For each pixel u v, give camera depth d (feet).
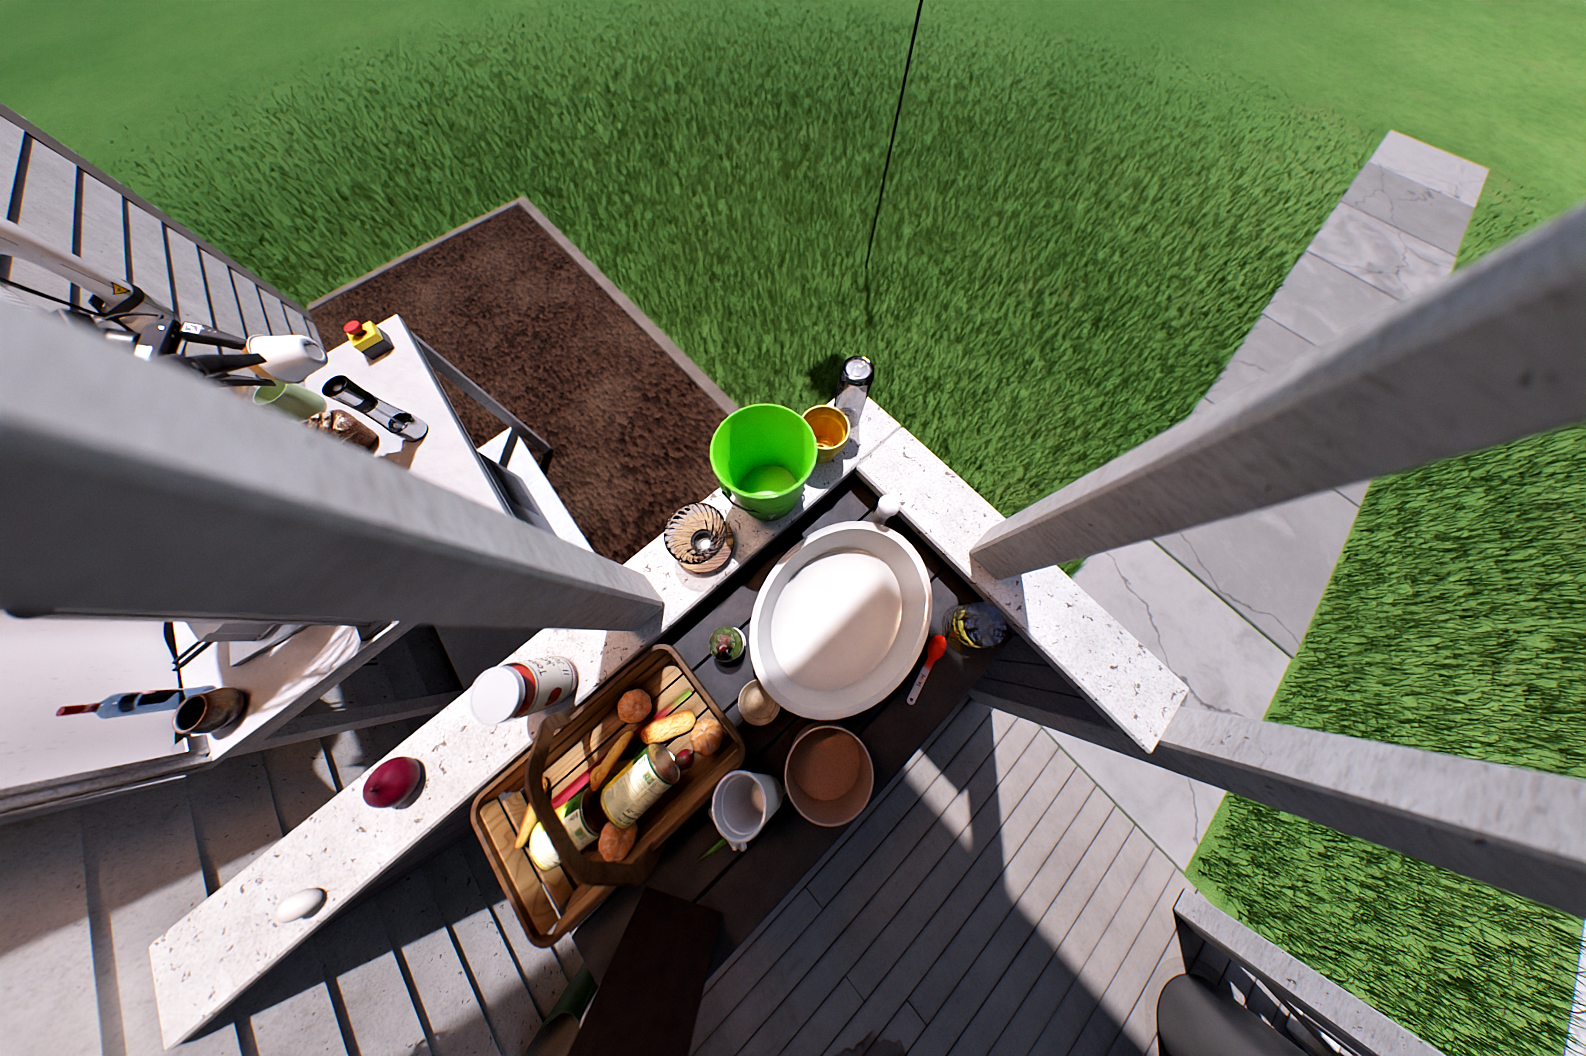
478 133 9.502
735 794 1.844
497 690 1.578
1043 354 6.186
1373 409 0.654
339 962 2.031
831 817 1.813
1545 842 0.839
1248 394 0.907
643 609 1.950
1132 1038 3.135
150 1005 1.475
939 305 6.570
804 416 2.325
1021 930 3.472
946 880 3.648
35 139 3.919
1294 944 3.330
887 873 3.682
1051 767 4.024
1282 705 4.205
